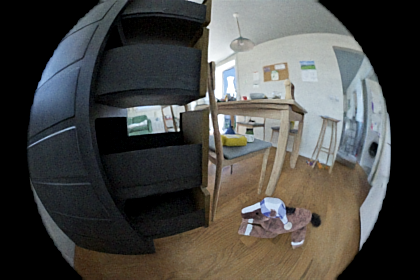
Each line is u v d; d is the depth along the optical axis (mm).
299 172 958
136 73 176
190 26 198
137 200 536
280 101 494
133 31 141
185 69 232
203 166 328
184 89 249
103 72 123
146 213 485
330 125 841
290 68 1135
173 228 374
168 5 95
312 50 581
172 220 357
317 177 776
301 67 944
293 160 1054
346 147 870
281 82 1412
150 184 271
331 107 749
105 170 196
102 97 148
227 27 1007
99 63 96
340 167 764
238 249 365
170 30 204
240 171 1140
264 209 383
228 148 536
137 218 430
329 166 895
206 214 412
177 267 263
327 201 432
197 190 508
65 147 82
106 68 123
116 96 170
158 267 238
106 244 168
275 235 355
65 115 67
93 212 146
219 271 251
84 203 127
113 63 129
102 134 380
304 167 1037
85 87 89
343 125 846
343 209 243
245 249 358
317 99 936
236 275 218
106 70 126
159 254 317
